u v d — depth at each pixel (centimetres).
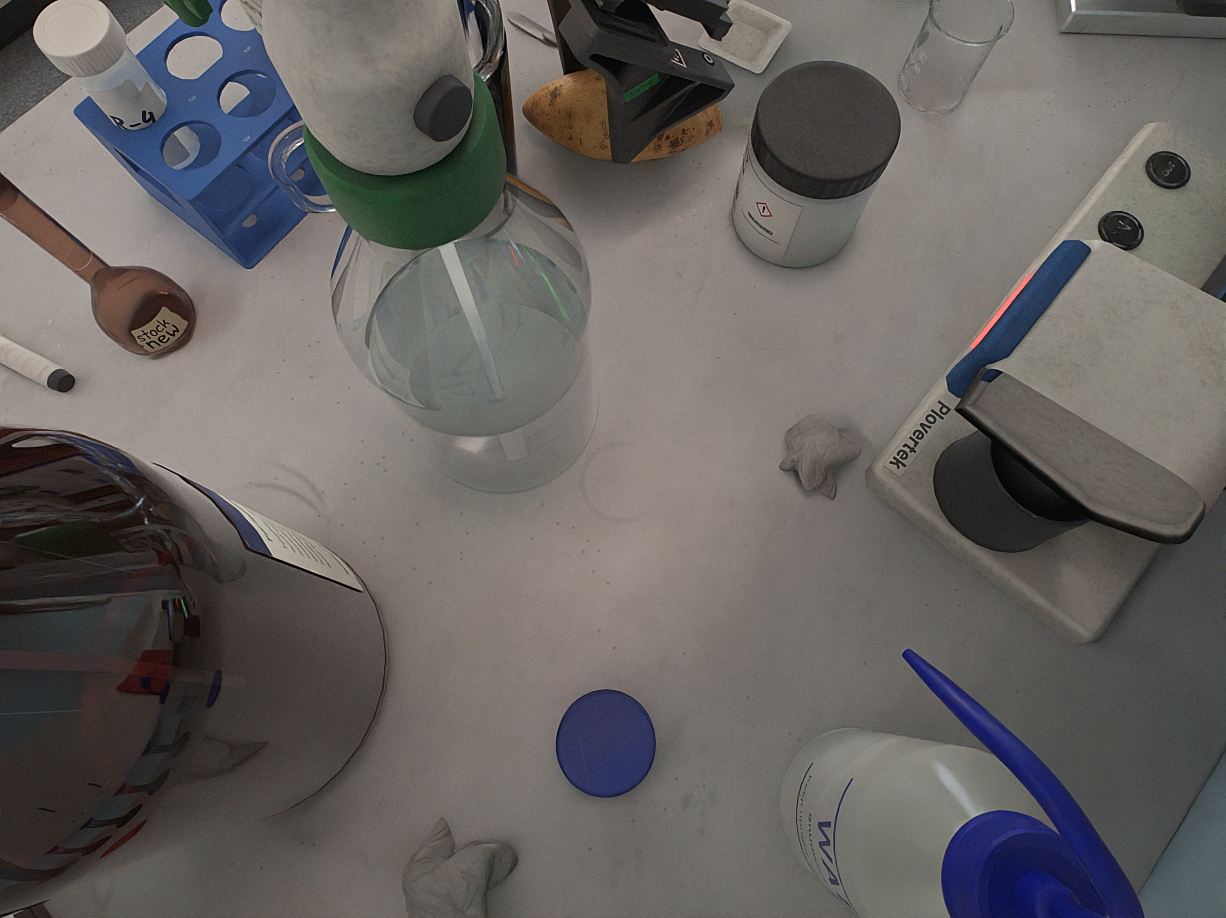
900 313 45.0
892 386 43.8
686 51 37.7
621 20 33.5
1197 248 43.3
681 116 41.5
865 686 39.3
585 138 44.4
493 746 38.5
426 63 17.5
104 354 44.1
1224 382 25.5
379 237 22.2
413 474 42.3
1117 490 28.2
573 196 47.1
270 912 36.4
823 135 38.5
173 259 45.8
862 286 45.5
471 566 40.9
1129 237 43.4
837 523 41.6
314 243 46.1
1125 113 48.9
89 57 35.6
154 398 43.4
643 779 38.1
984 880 21.4
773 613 40.3
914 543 41.3
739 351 44.3
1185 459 24.7
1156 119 48.8
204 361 44.0
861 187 38.9
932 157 47.9
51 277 45.4
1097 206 44.0
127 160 42.1
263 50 41.6
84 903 36.5
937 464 39.6
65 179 47.3
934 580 40.8
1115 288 27.2
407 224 21.4
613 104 38.5
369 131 18.4
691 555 41.1
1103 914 21.1
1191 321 26.4
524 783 38.0
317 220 46.5
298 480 42.1
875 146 38.3
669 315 44.9
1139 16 49.0
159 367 43.9
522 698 39.1
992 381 28.3
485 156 21.1
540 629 40.0
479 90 21.3
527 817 37.6
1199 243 43.4
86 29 35.7
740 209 44.3
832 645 39.9
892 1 51.2
